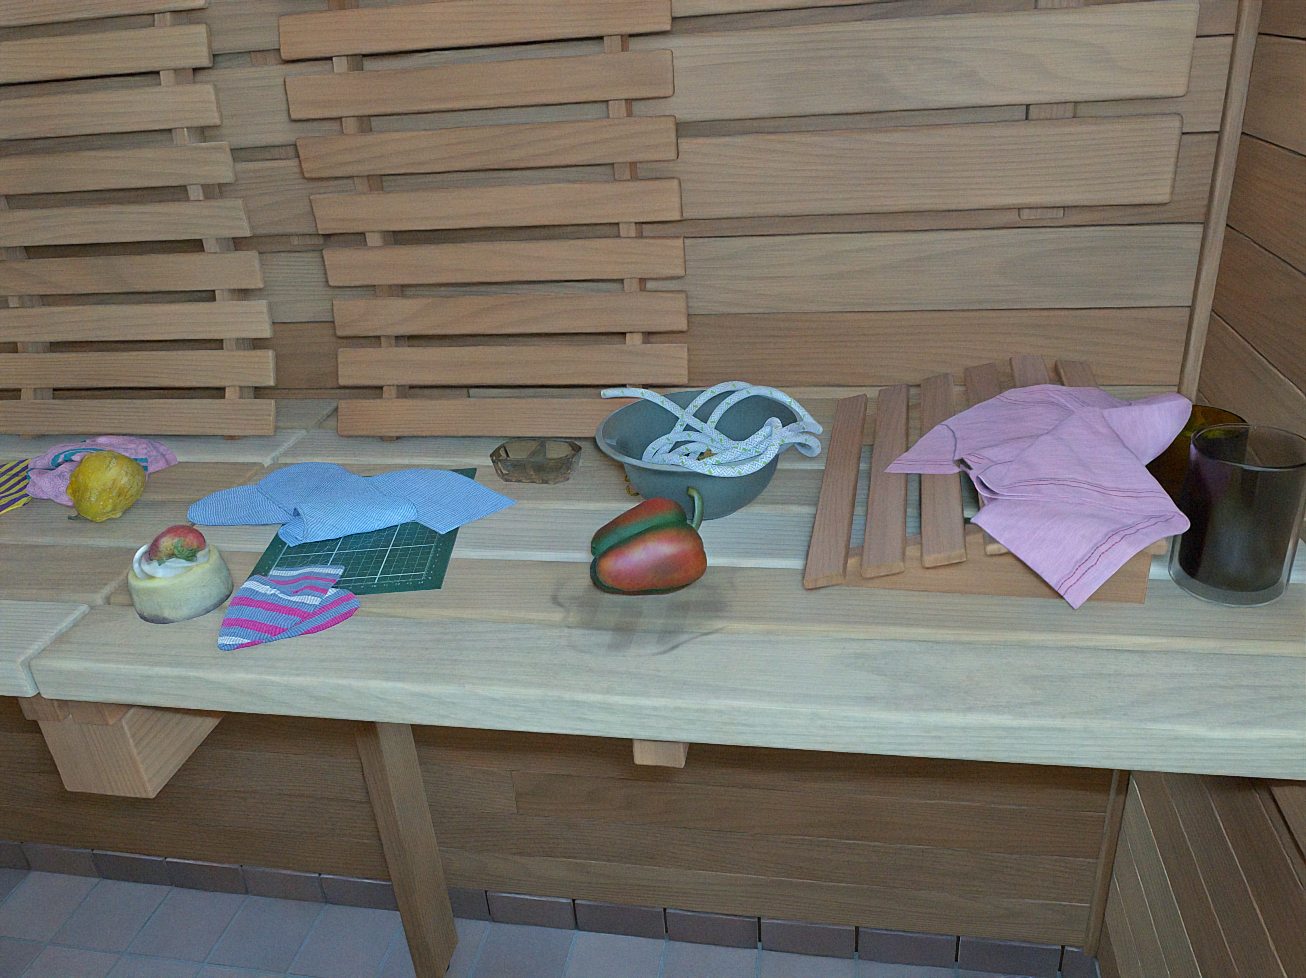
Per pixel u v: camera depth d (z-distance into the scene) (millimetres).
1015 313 1103
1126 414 814
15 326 1203
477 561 883
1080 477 739
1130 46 937
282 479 1065
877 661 711
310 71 1087
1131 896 1305
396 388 1131
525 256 1054
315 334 1272
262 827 1708
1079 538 690
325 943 1686
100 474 976
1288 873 843
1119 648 717
